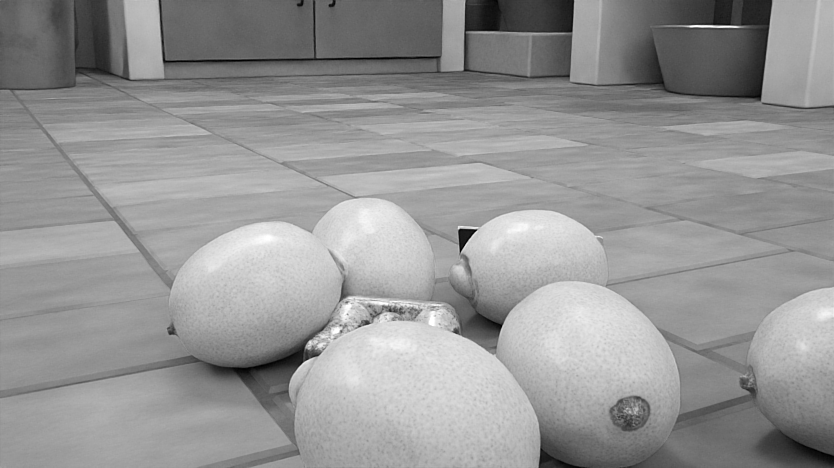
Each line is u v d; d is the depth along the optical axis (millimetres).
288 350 433
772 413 356
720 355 470
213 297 412
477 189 921
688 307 548
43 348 472
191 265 424
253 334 416
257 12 2515
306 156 1127
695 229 752
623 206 842
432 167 1055
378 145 1231
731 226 764
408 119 1550
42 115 1556
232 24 2488
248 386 431
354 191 904
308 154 1144
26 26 2040
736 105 1852
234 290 411
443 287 584
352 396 272
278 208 821
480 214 803
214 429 381
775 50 1831
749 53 1987
